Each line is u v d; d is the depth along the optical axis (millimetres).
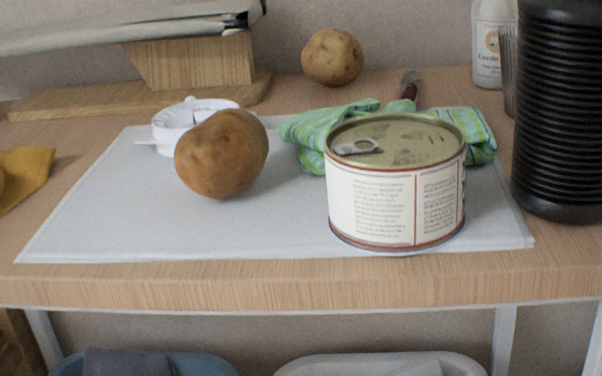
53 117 805
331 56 751
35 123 800
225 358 1142
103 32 741
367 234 442
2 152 629
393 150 448
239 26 718
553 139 430
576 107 408
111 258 469
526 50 422
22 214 555
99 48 898
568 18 382
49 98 851
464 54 854
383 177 417
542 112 424
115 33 739
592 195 434
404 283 421
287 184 557
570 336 1054
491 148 551
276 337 1107
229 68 789
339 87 798
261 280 432
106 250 479
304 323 1087
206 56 785
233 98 755
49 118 807
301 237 472
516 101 459
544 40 402
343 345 1102
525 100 442
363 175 422
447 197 432
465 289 420
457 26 838
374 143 454
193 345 1136
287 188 550
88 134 734
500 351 1013
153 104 774
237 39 770
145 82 860
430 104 715
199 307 447
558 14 386
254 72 806
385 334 1082
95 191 579
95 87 870
